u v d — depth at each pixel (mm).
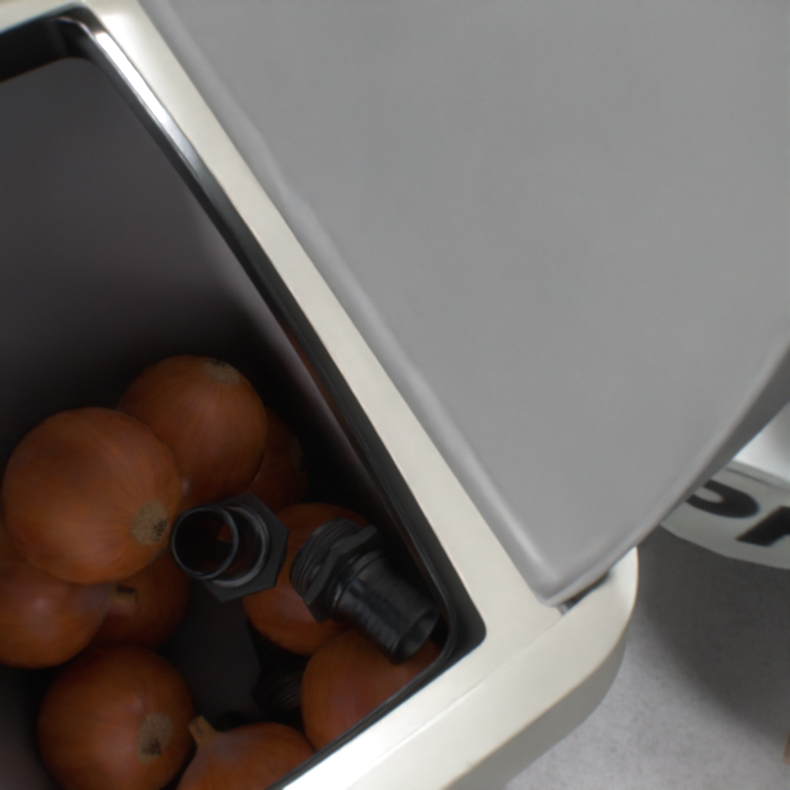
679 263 177
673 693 607
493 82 203
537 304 223
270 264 317
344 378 305
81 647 526
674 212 173
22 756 516
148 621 571
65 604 503
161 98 339
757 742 595
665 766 593
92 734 517
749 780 588
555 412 236
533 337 230
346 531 501
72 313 501
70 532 453
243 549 485
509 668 243
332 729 494
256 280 319
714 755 593
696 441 194
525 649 245
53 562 463
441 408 288
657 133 168
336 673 498
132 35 349
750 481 531
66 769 523
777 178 151
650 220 179
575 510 247
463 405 277
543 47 185
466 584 275
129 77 346
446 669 269
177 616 587
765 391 157
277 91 298
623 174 180
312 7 256
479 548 279
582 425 228
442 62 215
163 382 523
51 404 548
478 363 259
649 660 615
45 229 448
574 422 230
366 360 301
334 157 282
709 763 592
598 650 246
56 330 504
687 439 196
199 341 571
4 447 553
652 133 169
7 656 507
